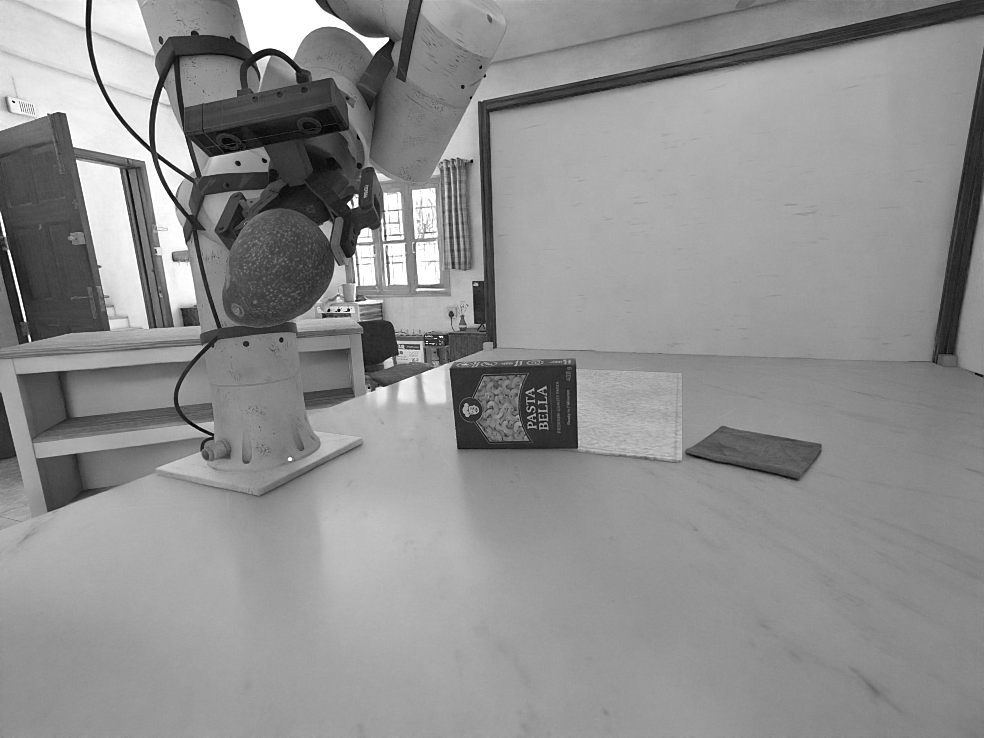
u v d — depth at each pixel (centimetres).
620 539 49.8
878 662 34.0
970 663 33.8
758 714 30.3
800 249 136.3
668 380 116.7
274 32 387.6
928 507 54.6
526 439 74.8
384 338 351.4
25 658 37.3
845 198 129.8
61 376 200.1
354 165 48.5
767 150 134.4
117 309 715.6
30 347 176.3
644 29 402.9
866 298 131.6
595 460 70.5
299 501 60.9
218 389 68.2
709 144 140.0
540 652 35.5
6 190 334.8
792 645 35.6
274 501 61.2
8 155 324.8
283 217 35.3
